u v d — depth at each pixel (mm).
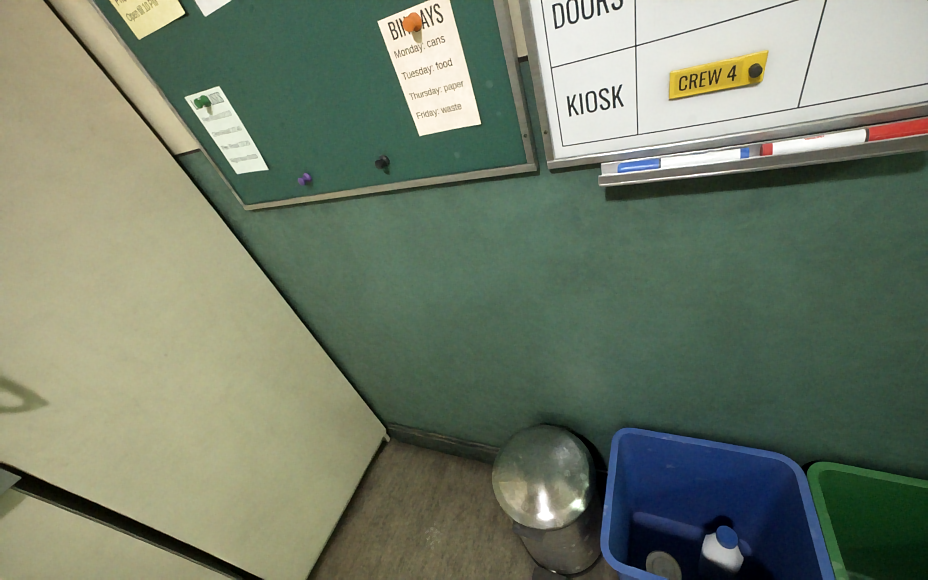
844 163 421
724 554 821
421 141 577
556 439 931
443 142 565
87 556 735
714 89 403
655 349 705
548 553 921
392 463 1451
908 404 594
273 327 1043
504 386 981
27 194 645
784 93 389
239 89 635
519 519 835
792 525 727
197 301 870
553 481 850
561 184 555
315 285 985
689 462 857
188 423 859
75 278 694
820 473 715
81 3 653
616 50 414
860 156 372
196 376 871
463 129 540
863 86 368
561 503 820
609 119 463
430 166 601
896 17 334
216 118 698
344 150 641
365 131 601
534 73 455
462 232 685
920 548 756
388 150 609
